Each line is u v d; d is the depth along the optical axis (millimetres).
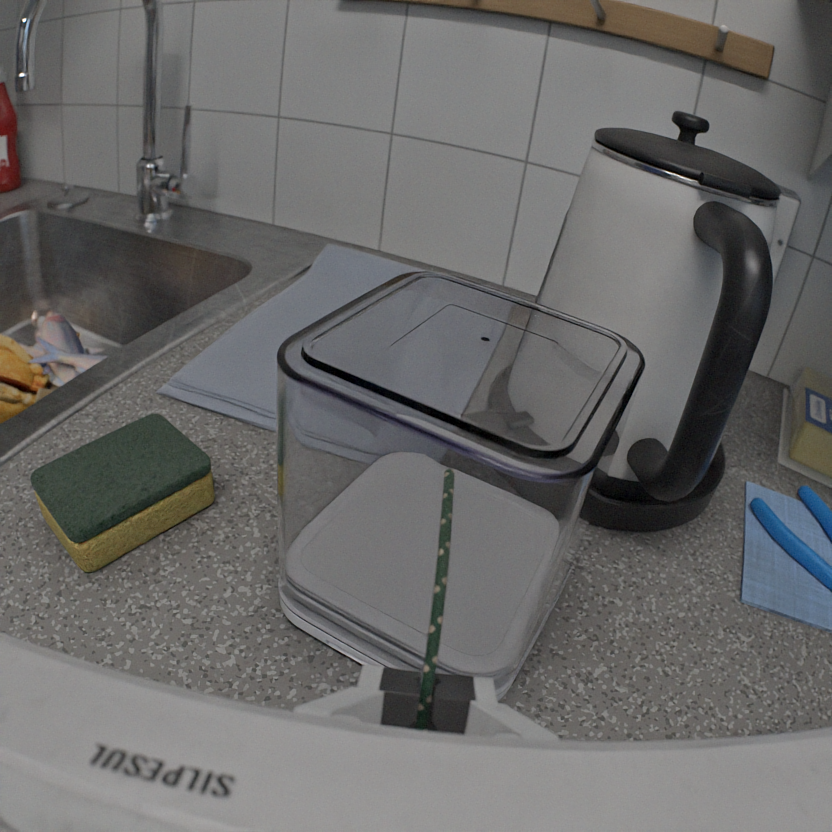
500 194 617
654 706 276
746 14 418
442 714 134
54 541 312
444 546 159
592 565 353
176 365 471
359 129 641
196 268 685
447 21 540
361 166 664
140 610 287
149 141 674
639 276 316
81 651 260
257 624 294
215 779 77
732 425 499
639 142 303
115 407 418
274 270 631
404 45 571
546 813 78
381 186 667
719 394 265
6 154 805
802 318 539
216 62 662
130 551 317
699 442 279
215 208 776
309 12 586
